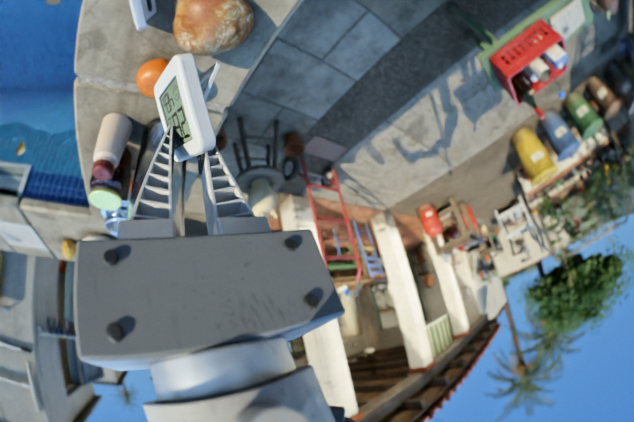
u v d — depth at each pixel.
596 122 1.283
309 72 1.292
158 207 0.110
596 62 1.025
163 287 0.074
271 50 1.111
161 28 0.224
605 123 1.594
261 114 1.513
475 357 3.121
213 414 0.051
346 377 1.911
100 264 0.065
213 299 0.081
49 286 1.442
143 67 0.236
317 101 1.510
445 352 3.100
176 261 0.082
